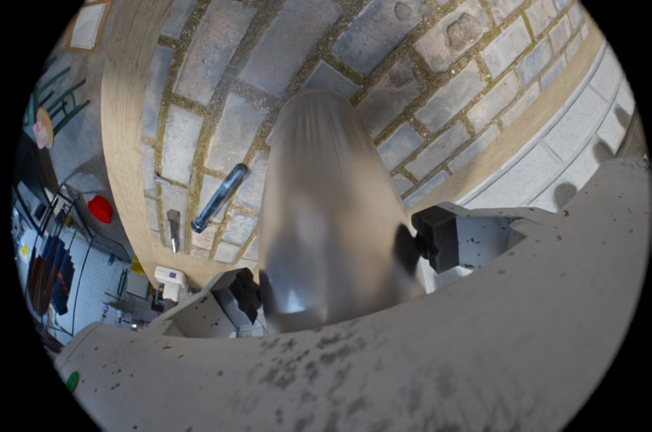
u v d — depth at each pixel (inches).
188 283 19.67
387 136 7.91
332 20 4.18
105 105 3.66
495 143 8.63
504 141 8.52
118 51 2.41
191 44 3.74
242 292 2.36
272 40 4.45
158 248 12.66
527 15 2.34
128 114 4.61
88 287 51.42
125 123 4.81
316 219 2.26
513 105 6.49
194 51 3.97
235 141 7.08
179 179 7.88
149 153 6.31
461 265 2.05
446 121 7.44
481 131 7.89
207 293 2.07
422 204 12.34
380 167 3.24
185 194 8.70
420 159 9.13
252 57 4.75
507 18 3.02
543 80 4.82
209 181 8.38
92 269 60.49
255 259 15.27
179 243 12.24
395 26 4.36
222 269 16.60
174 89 4.73
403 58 5.29
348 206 2.33
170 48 3.52
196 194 8.85
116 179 6.67
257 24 3.92
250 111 6.24
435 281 12.94
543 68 4.25
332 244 2.06
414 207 12.47
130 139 5.47
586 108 3.92
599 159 3.56
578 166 5.34
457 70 5.50
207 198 9.21
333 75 5.69
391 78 5.90
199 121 6.02
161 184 7.81
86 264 57.15
